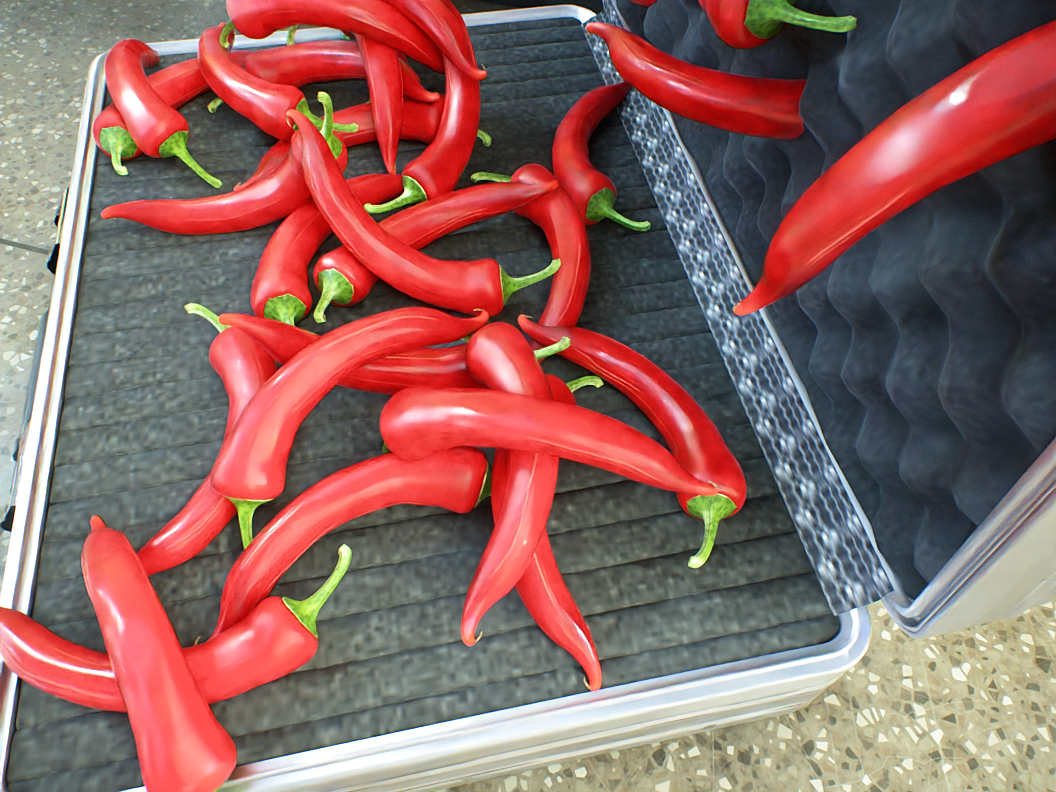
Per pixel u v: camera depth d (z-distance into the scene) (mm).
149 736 246
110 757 274
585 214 412
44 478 332
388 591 309
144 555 301
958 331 227
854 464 319
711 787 342
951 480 244
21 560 309
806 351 347
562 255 382
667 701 286
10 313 481
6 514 331
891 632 381
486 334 318
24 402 446
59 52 630
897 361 261
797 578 315
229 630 279
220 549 318
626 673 293
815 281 314
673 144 437
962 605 249
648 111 465
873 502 310
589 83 493
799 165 310
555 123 471
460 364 344
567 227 388
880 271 255
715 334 382
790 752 350
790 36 292
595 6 658
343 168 386
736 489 309
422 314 322
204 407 356
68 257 398
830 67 271
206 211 403
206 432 348
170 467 337
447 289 367
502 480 306
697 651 298
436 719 282
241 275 399
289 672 283
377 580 311
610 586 311
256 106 417
